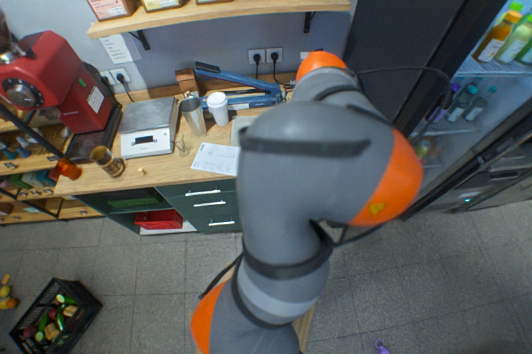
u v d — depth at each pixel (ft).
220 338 1.205
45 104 2.434
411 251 5.346
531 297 4.564
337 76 1.177
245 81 3.307
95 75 3.449
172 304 4.933
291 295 0.931
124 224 4.807
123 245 5.652
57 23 2.646
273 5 2.269
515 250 5.159
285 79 3.981
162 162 3.254
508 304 4.539
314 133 0.691
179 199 3.763
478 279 4.882
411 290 4.887
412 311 4.657
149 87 3.849
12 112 2.766
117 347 4.448
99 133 3.387
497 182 4.080
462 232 5.502
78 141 3.326
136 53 3.242
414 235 5.546
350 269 5.224
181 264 5.403
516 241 5.276
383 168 0.685
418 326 4.491
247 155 0.780
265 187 0.773
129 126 3.189
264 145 0.720
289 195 0.757
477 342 4.218
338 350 4.372
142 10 2.407
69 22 2.669
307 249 0.925
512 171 3.652
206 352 1.281
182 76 3.389
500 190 4.466
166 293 5.057
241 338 1.232
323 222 5.844
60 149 3.791
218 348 1.216
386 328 4.528
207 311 1.278
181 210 4.175
